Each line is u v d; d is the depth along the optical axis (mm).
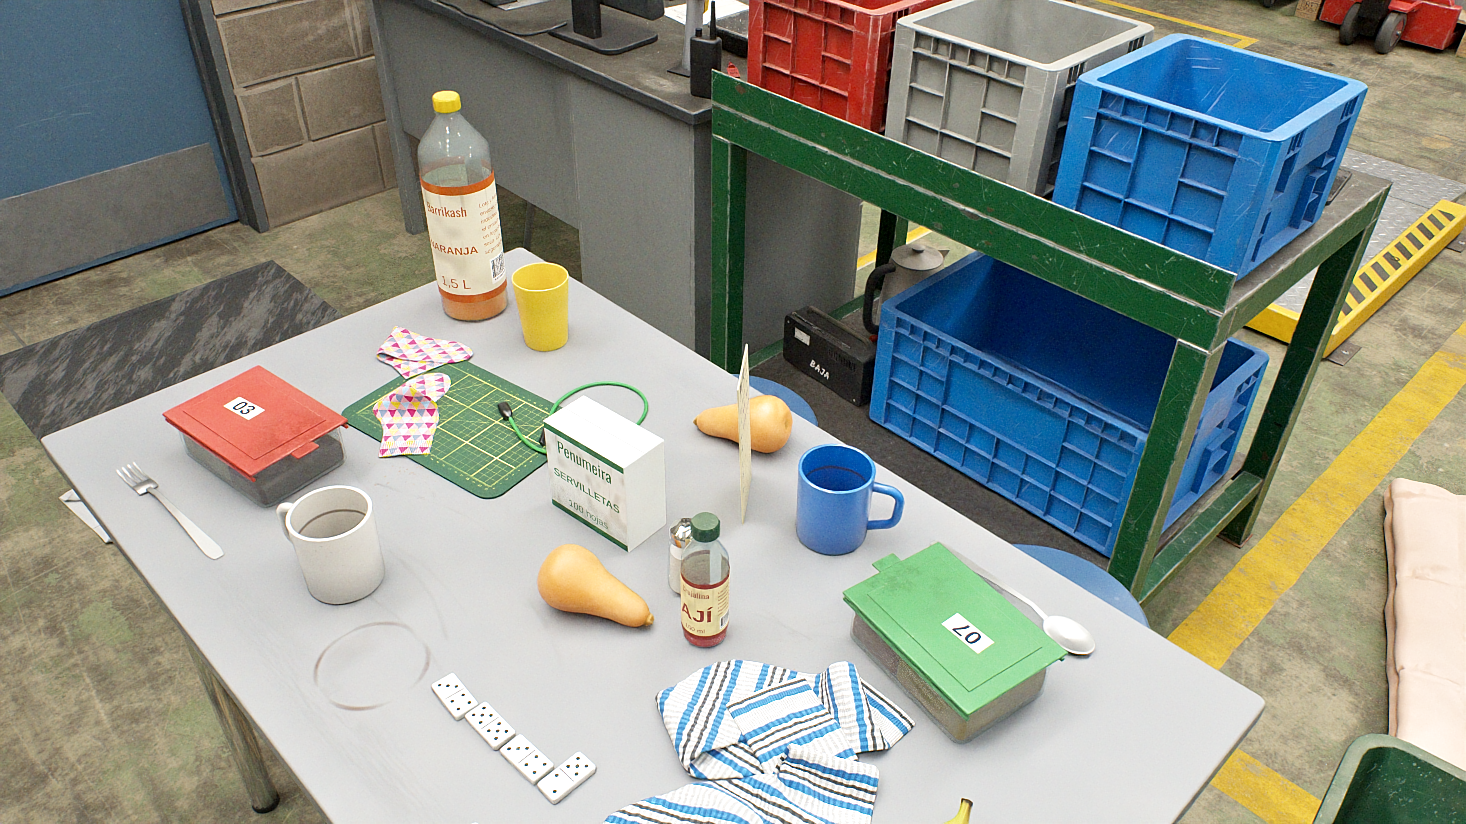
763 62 2015
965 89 1734
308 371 1455
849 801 956
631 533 1187
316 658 1076
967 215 1740
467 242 1479
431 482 1284
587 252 2623
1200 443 2027
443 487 1278
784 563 1191
